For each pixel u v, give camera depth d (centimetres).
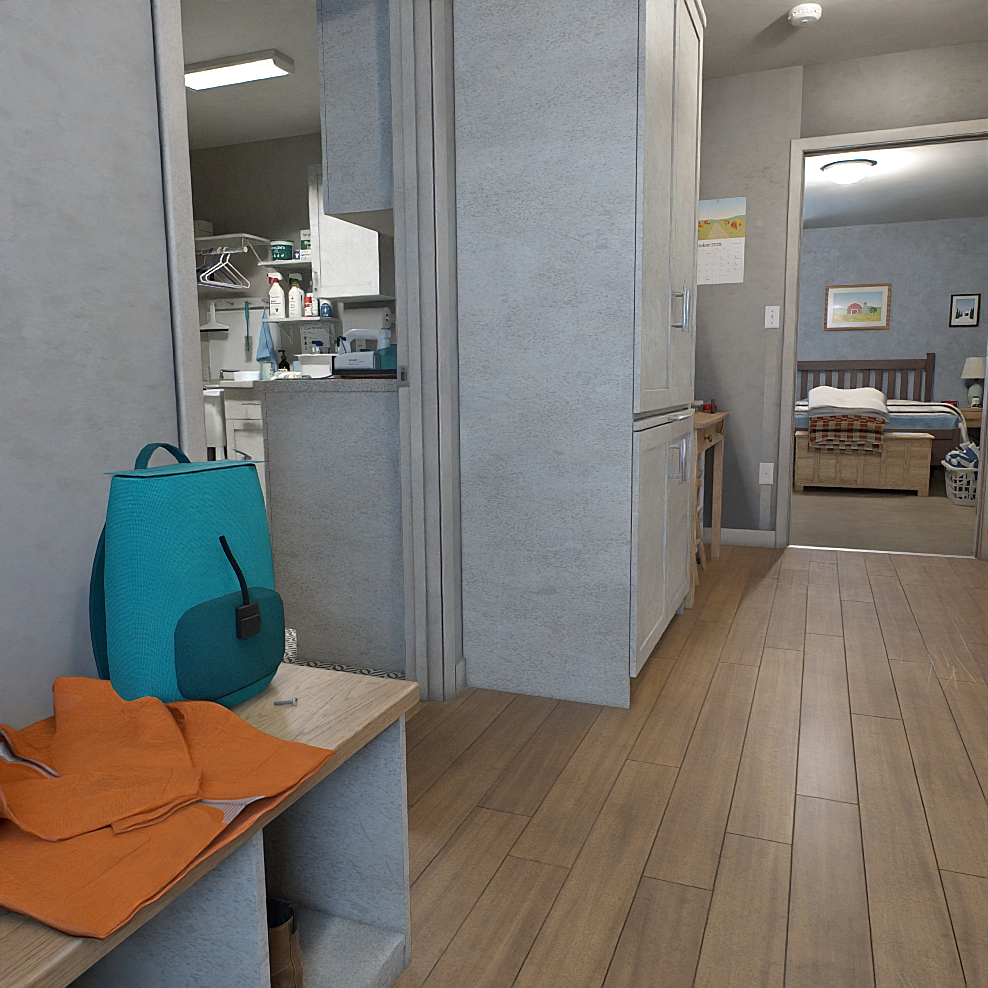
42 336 107.6
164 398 128.1
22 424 105.5
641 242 207.5
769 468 433.8
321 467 255.3
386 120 231.1
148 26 121.9
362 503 251.6
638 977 124.5
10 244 102.8
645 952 129.9
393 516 248.2
